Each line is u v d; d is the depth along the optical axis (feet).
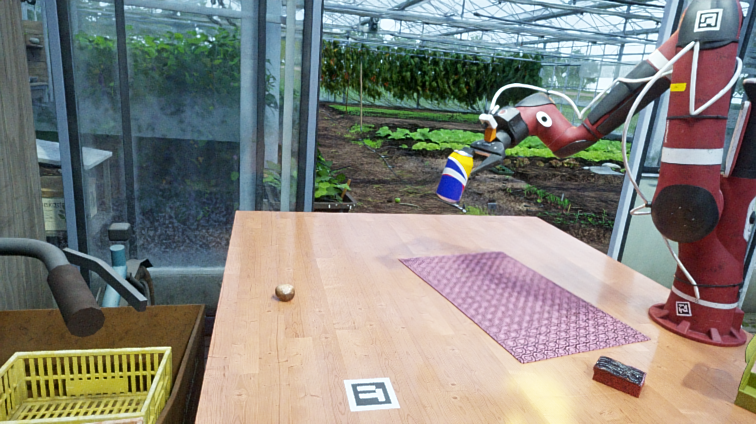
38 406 4.553
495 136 4.190
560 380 3.148
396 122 44.841
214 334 3.313
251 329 3.415
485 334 3.638
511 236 6.117
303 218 6.079
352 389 2.862
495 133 4.175
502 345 3.486
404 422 2.630
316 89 6.999
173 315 4.940
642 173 8.729
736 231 3.756
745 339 3.883
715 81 3.151
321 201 10.260
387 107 65.561
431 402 2.813
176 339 4.959
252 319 3.550
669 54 3.720
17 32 5.923
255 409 2.628
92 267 2.003
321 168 11.414
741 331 4.014
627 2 17.234
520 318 3.922
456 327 3.702
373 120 44.711
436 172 22.039
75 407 4.575
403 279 4.499
